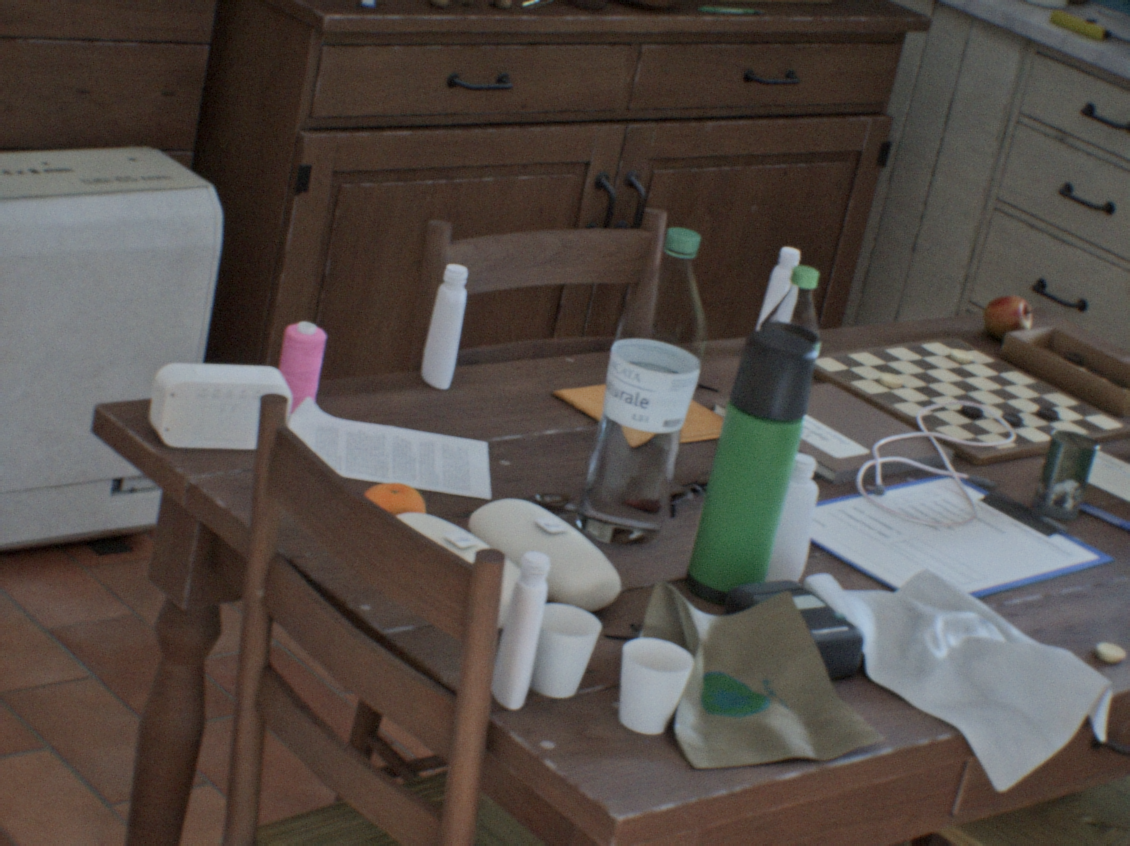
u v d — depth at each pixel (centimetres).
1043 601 277.2
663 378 261.9
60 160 397.4
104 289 390.9
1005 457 312.8
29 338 385.9
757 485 256.1
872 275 524.8
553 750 227.2
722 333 482.7
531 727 230.3
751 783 228.8
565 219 446.8
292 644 401.7
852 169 488.1
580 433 295.2
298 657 398.6
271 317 416.4
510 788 245.0
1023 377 339.0
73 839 341.0
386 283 427.6
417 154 420.5
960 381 332.8
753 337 254.3
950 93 505.6
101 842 341.6
